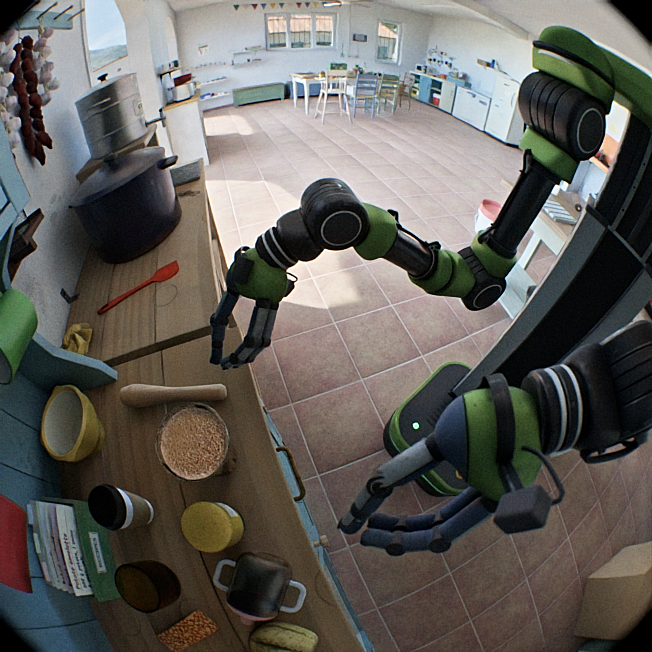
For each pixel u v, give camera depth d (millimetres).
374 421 1291
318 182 330
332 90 3399
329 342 1532
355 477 1144
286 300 1689
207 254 632
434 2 2425
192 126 2408
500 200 2558
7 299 176
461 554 892
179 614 223
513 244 406
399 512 1043
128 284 586
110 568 233
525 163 307
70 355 359
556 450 126
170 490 348
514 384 772
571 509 897
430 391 1100
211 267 607
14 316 180
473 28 3056
